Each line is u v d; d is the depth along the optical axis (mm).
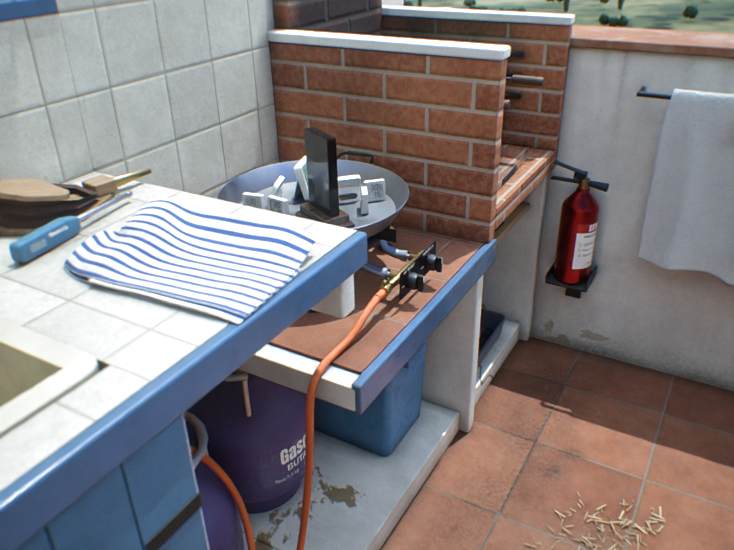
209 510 1275
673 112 1776
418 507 1722
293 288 913
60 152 1274
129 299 895
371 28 2081
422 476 1770
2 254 1023
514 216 2051
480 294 1759
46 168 1256
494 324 2289
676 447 1894
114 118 1364
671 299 2083
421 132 1619
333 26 1900
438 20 2038
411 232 1727
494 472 1824
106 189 1201
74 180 1306
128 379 740
